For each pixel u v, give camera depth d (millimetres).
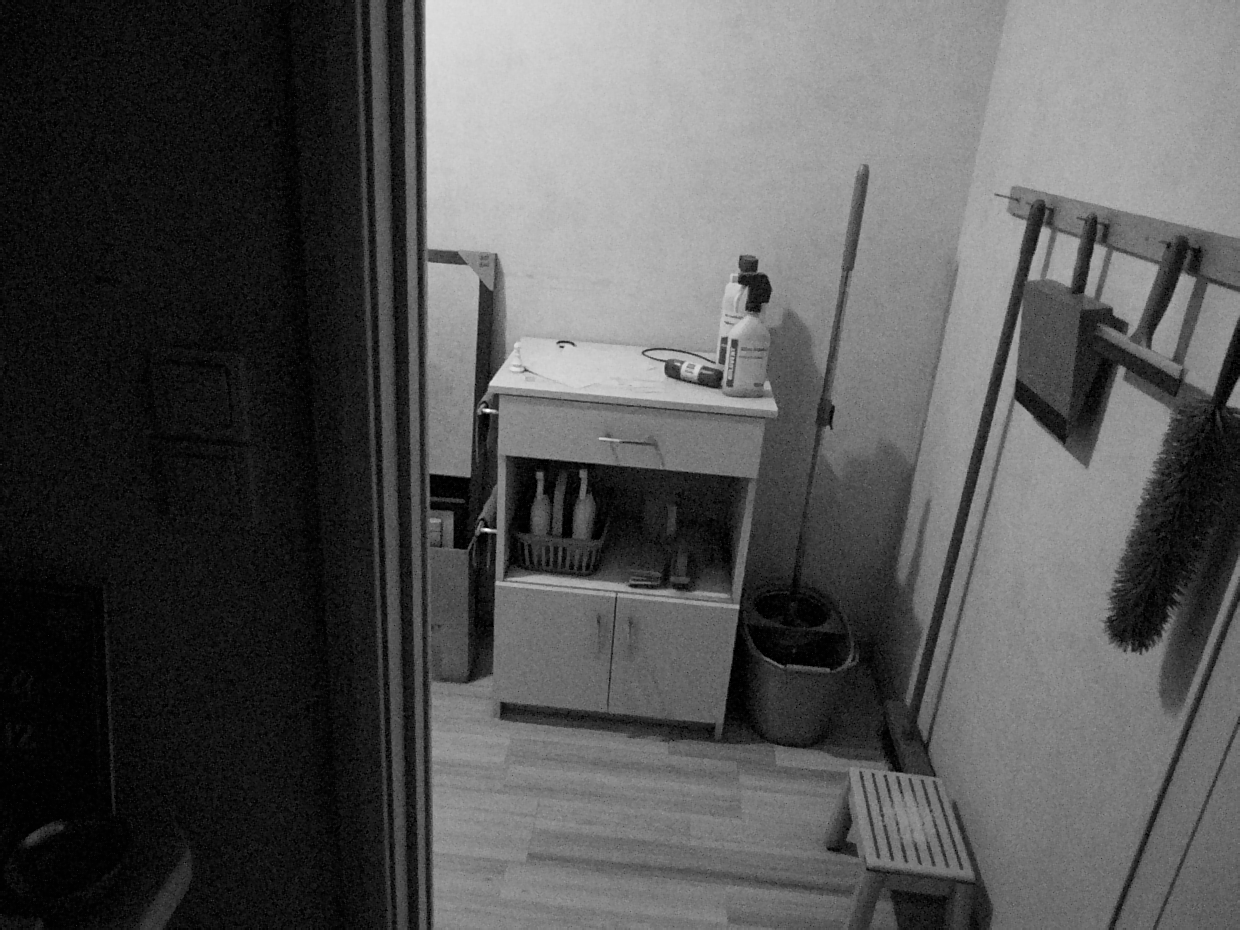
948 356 2197
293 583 855
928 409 2321
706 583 2192
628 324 2331
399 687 927
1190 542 1069
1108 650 1322
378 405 781
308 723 916
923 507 2287
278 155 709
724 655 2151
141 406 798
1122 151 1417
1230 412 1028
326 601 843
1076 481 1472
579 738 2237
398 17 706
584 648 2172
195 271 748
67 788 901
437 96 2158
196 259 745
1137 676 1239
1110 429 1376
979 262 2036
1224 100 1158
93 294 762
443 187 2236
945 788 1839
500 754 2162
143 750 944
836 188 2171
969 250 2113
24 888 831
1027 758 1557
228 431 792
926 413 2336
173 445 801
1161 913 986
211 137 707
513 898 1776
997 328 1888
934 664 2090
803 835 1987
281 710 912
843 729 2343
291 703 908
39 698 882
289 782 946
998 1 2000
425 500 946
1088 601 1395
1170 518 1064
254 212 727
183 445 800
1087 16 1588
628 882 1833
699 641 2142
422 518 954
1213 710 945
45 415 808
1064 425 1428
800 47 2063
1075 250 1553
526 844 1907
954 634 1976
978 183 2092
